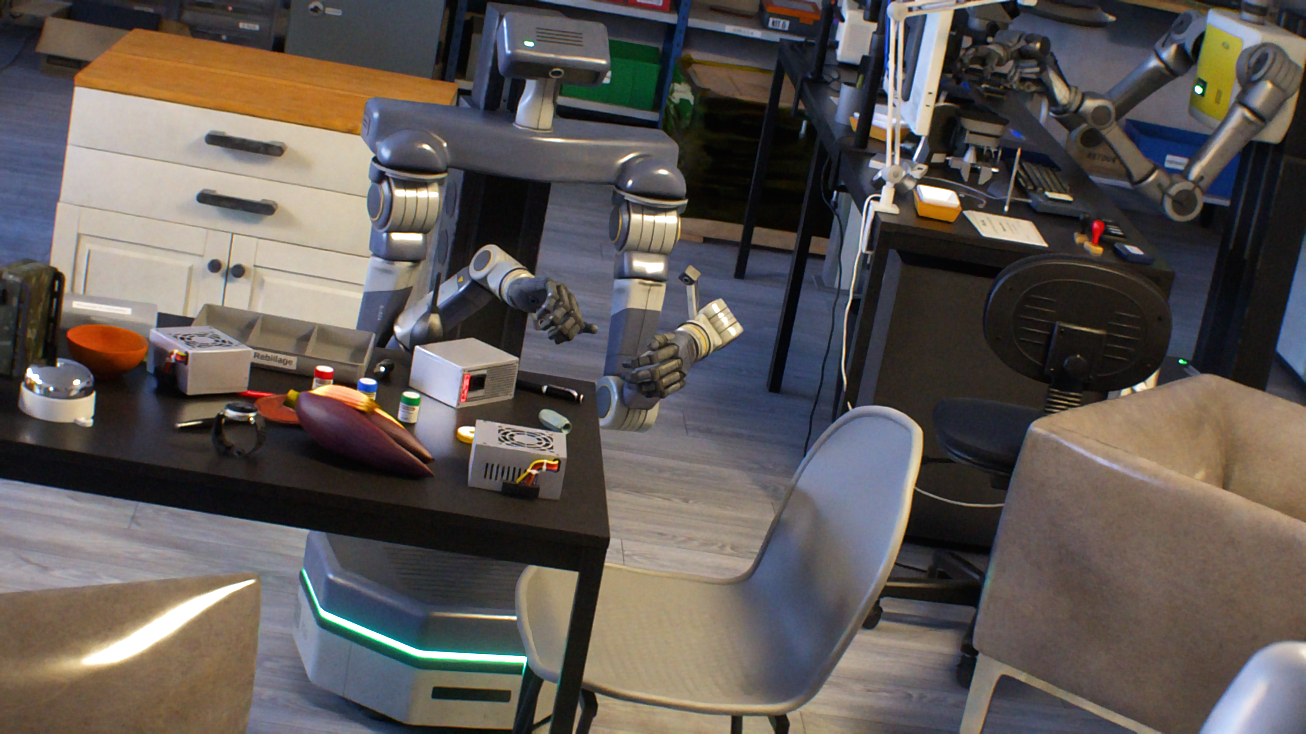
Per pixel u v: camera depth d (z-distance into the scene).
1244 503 4.149
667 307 7.372
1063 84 5.991
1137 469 4.258
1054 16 5.630
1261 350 6.508
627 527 5.618
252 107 5.292
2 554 4.826
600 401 4.387
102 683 2.905
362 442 3.488
